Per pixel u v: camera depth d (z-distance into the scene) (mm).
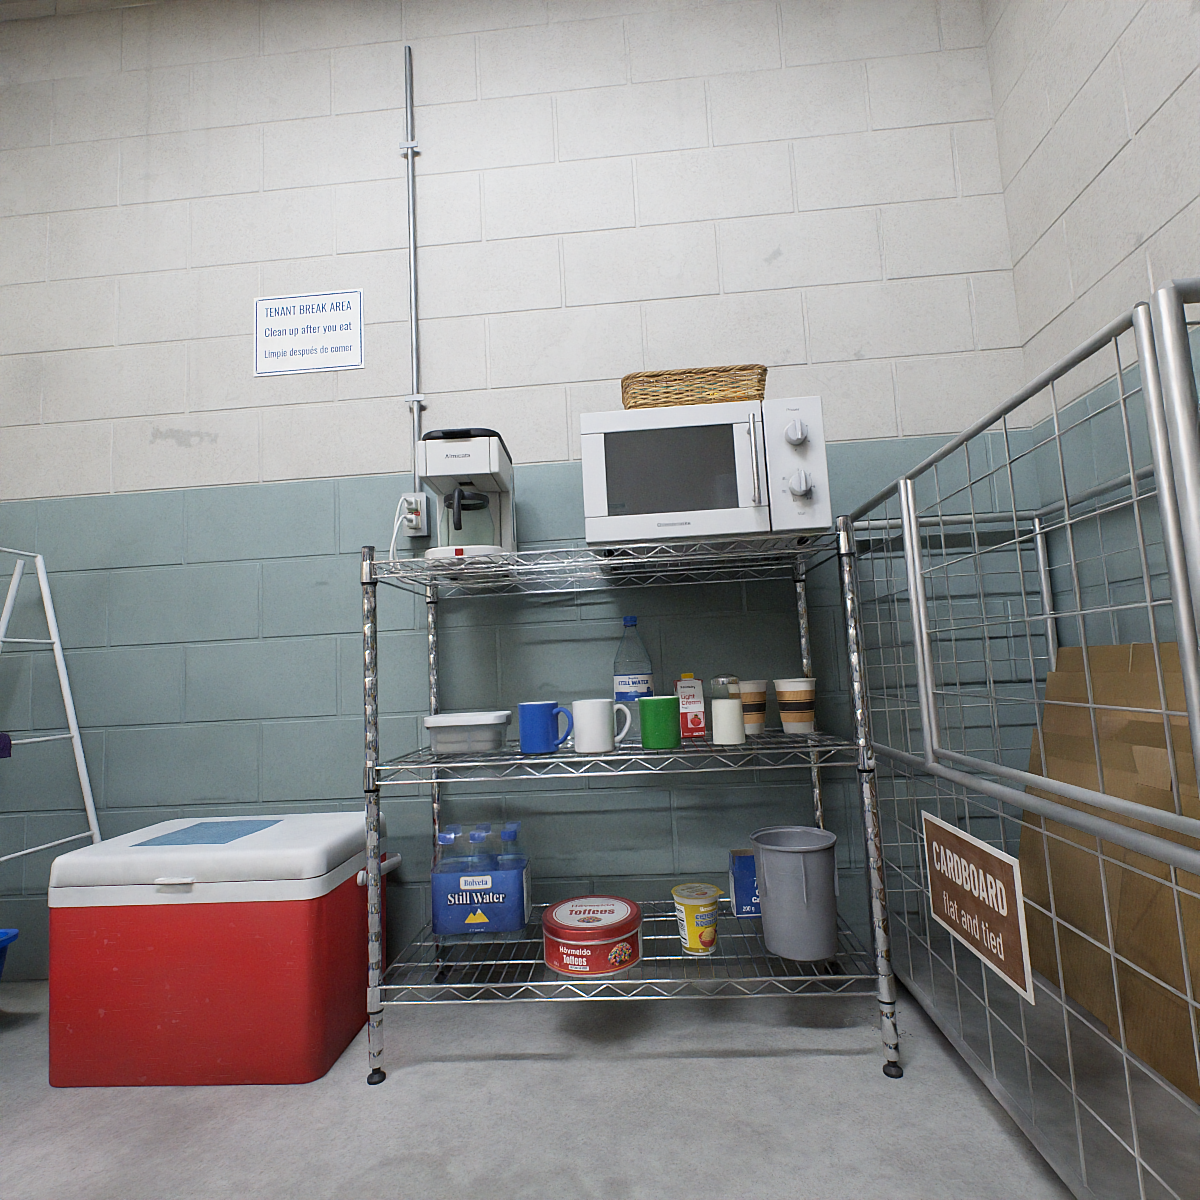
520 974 1520
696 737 1440
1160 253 1171
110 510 1720
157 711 1659
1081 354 678
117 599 1695
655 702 1228
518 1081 1122
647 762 1565
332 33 1815
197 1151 992
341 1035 1230
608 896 1324
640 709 1251
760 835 1303
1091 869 1159
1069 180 1396
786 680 1389
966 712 1529
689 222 1694
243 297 1756
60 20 1879
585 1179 899
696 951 1210
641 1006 1349
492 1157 949
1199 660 562
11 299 1801
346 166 1773
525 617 1620
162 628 1679
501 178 1739
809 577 1583
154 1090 1149
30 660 1695
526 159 1740
